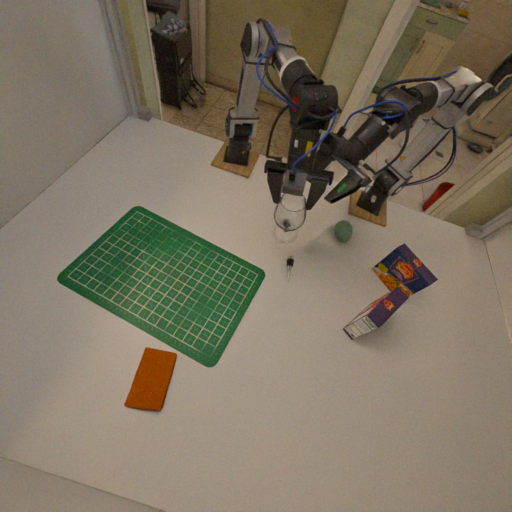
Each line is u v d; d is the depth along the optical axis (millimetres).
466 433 615
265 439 532
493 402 667
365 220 921
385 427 587
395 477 542
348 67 1309
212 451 505
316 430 558
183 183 847
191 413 531
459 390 665
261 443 527
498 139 2860
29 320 561
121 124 937
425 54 2760
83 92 749
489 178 1573
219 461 500
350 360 652
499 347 756
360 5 1119
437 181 2465
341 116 1506
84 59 716
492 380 698
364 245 859
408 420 604
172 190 823
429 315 766
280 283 726
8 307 566
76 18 656
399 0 1073
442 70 3087
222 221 798
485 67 2969
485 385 686
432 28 2584
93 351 554
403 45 2747
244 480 492
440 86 531
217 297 668
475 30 2752
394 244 888
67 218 703
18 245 640
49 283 608
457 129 3063
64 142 745
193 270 693
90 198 750
